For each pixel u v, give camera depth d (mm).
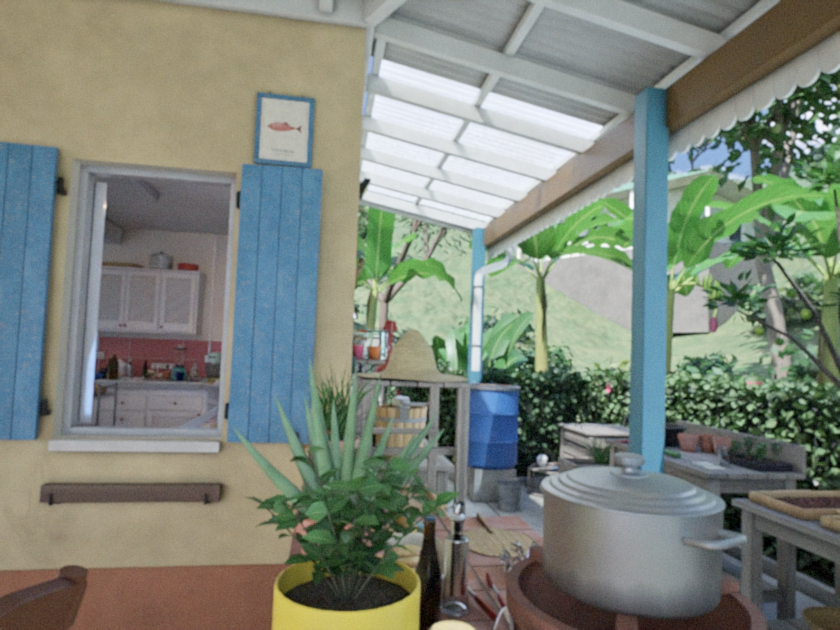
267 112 2517
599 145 3343
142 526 2360
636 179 2727
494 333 8274
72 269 2430
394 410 3115
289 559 580
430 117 3908
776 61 2053
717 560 680
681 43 2363
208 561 2396
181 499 2332
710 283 7295
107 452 2351
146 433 2449
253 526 2433
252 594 2415
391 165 4621
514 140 3987
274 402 2392
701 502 691
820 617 2473
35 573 2282
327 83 2576
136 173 2493
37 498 2300
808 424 3608
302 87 2557
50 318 2339
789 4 1965
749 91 2255
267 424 2384
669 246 7389
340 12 2560
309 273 2435
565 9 2309
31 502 2295
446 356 9368
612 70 2899
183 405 6062
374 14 2508
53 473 2314
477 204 5363
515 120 3521
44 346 2331
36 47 2380
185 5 2489
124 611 2330
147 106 2442
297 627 525
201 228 6420
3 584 2261
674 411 4926
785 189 6615
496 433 5140
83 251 2452
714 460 3157
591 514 679
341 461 818
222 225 6213
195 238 6679
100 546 2330
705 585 661
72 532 2315
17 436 2230
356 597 584
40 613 682
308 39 2572
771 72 2131
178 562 2376
